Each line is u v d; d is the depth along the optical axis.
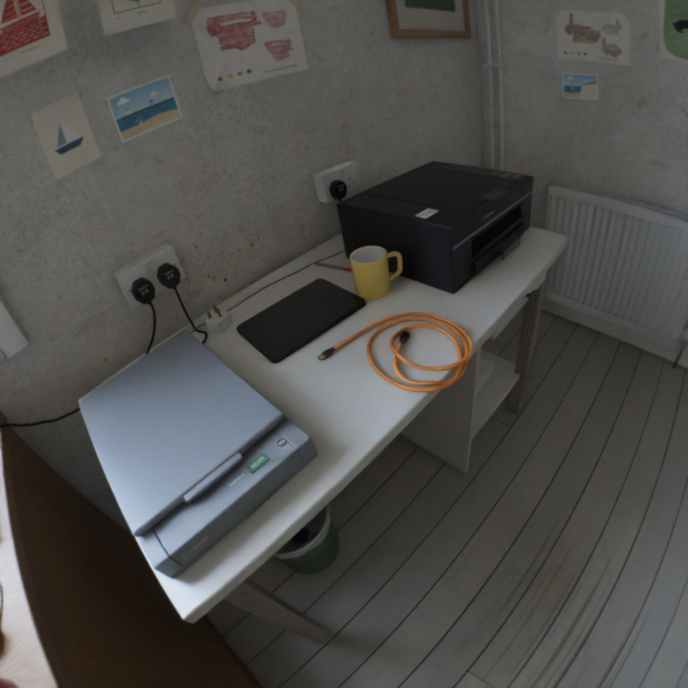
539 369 1.584
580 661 0.720
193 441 0.515
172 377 0.632
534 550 1.013
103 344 0.755
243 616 0.963
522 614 0.871
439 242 0.758
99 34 0.477
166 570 0.396
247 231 0.940
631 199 1.248
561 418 1.371
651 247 1.242
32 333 0.617
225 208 0.868
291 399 0.646
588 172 1.346
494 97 1.429
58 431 0.720
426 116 1.259
